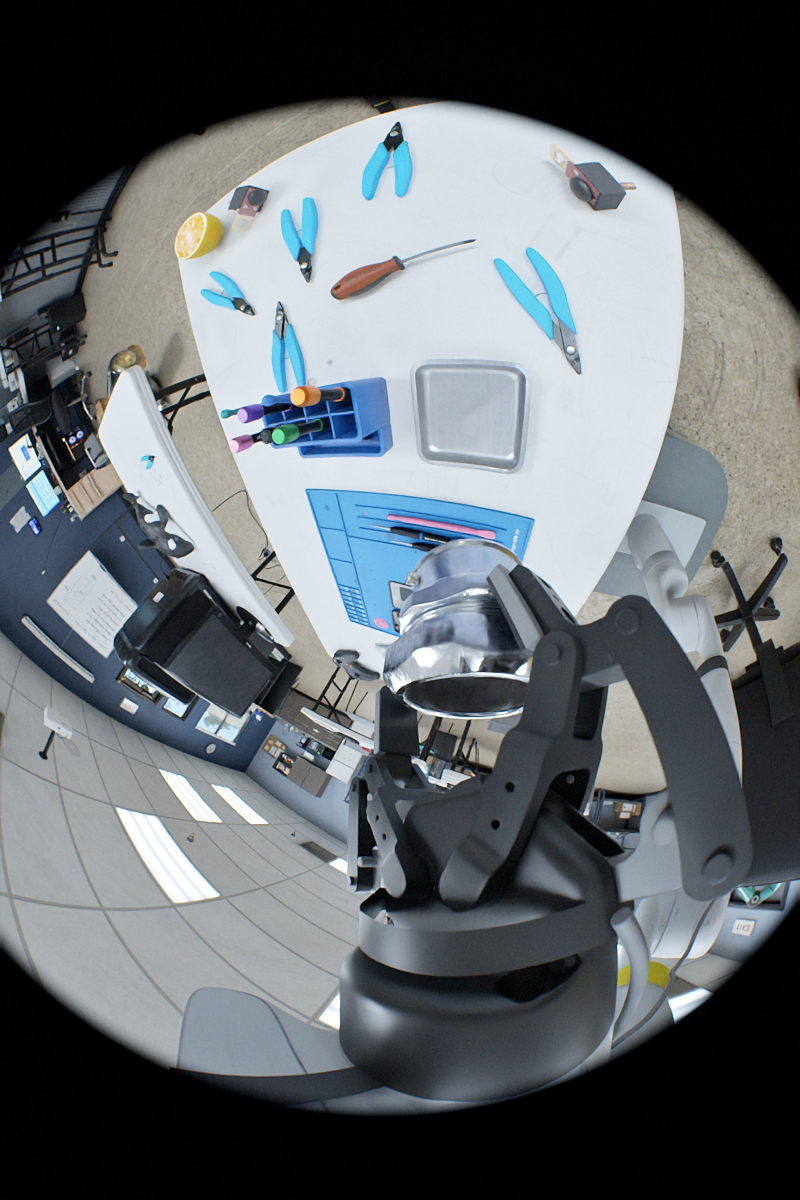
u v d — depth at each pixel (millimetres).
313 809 4762
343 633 726
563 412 161
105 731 2094
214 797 3033
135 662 691
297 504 412
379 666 797
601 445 162
